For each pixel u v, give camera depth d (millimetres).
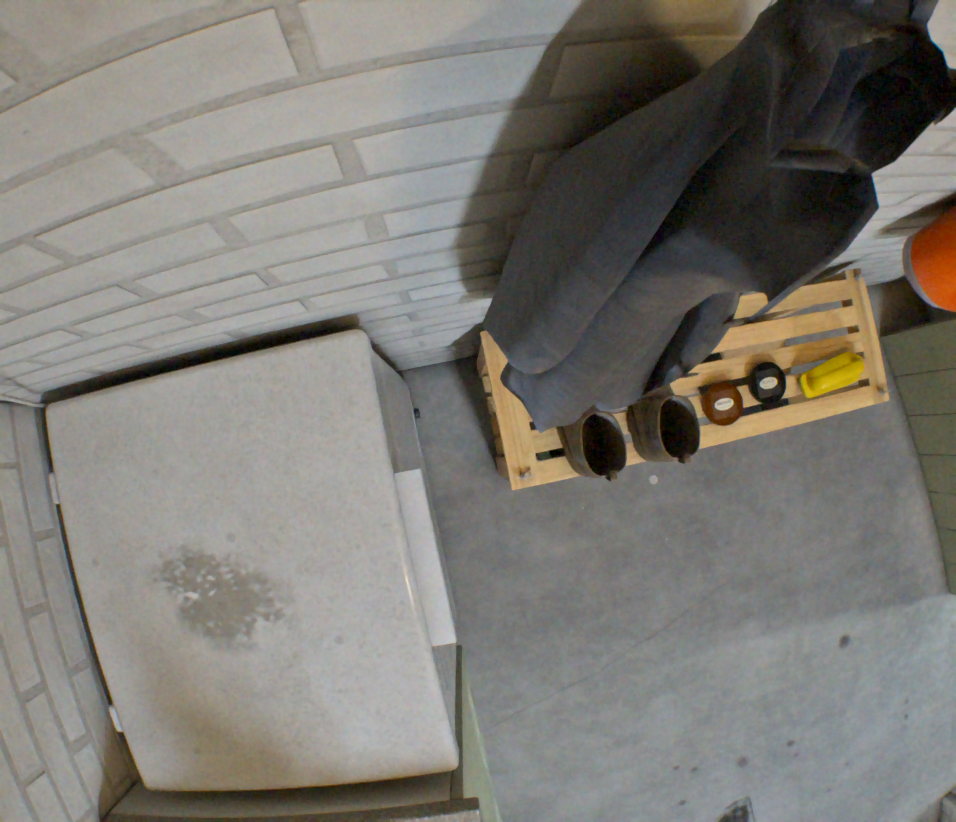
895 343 1651
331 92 313
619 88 362
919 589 1704
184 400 865
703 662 1696
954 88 140
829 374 1102
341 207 486
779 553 1708
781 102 162
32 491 908
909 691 1692
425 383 1719
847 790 1679
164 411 864
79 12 186
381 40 273
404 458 1125
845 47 149
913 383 1627
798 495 1713
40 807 664
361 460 864
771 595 1703
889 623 1701
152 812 829
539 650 1696
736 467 1715
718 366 1184
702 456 1716
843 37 150
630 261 333
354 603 857
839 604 1703
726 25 294
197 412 865
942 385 1488
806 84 152
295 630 855
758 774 1683
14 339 579
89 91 241
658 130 255
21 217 337
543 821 1677
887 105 204
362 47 276
